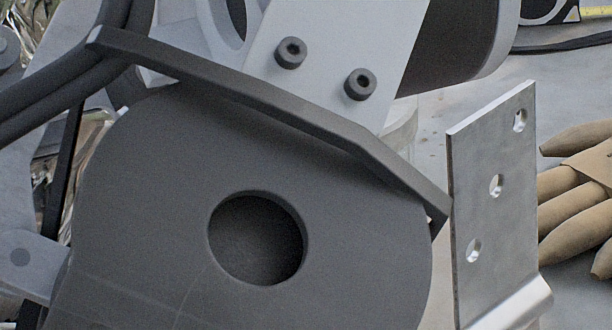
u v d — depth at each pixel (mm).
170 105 298
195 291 285
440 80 359
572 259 896
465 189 739
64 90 296
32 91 296
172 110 298
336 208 299
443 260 904
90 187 287
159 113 297
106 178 289
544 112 1037
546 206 907
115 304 280
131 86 415
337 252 296
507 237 777
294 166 300
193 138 297
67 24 364
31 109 296
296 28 312
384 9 319
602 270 864
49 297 334
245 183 296
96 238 284
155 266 285
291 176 299
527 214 784
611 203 899
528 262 798
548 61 1095
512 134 754
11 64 438
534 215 789
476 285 770
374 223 300
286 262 301
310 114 298
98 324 278
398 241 300
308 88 307
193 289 285
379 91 312
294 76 308
